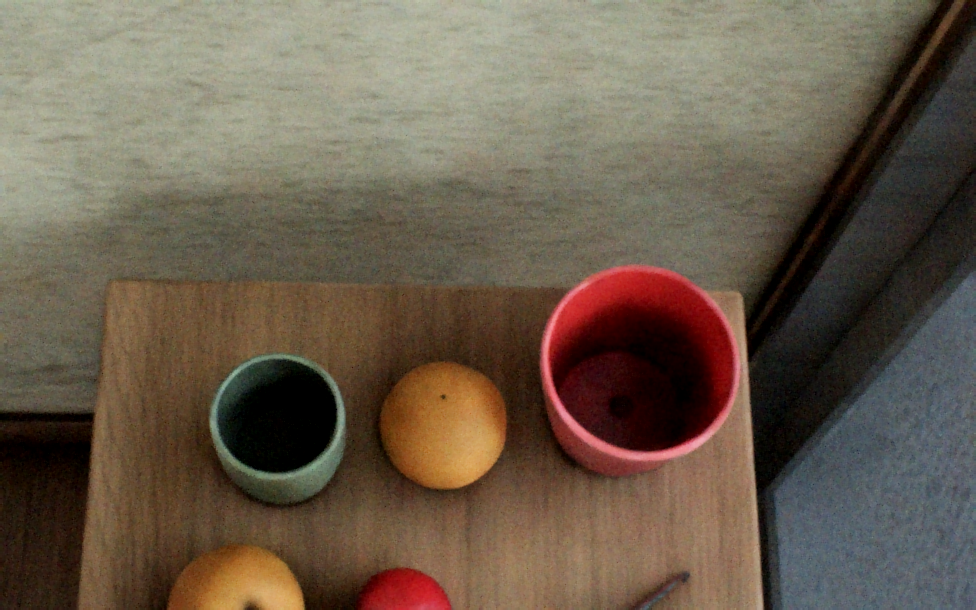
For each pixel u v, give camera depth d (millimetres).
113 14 805
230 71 858
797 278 1093
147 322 961
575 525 932
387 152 946
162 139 930
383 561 918
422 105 893
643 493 940
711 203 1012
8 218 1032
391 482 934
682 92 879
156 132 922
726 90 877
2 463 1456
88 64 851
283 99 886
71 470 1457
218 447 851
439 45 833
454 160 956
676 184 986
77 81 867
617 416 947
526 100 888
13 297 1159
